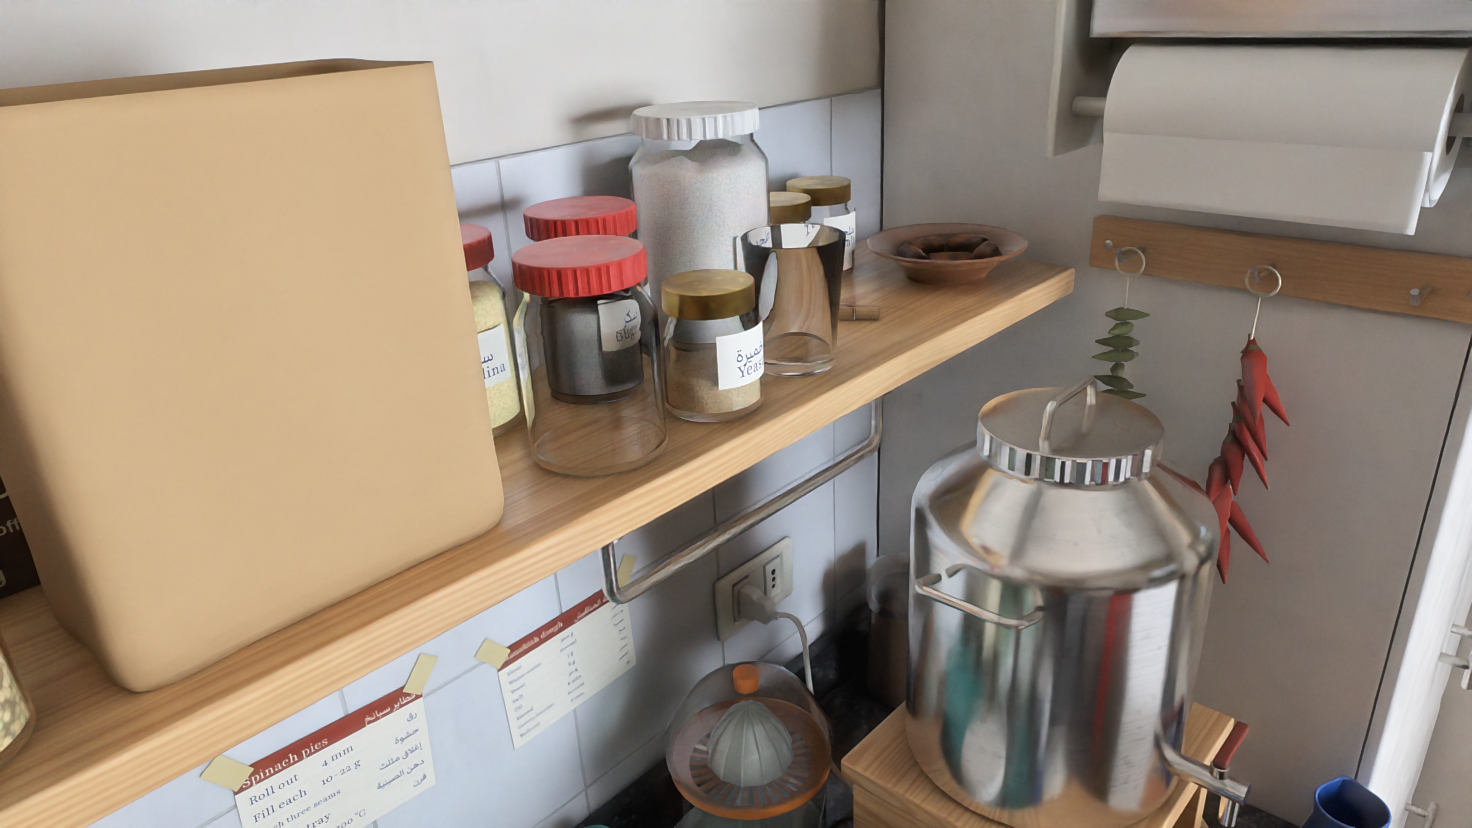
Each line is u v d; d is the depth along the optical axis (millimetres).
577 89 787
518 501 581
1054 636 703
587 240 608
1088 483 704
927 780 839
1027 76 963
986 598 718
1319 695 976
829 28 995
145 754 407
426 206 470
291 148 417
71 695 435
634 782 1034
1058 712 728
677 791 1064
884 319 853
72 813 392
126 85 452
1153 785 775
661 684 1036
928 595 705
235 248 410
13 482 435
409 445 496
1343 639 942
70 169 362
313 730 741
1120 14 804
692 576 1031
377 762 790
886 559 1299
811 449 1136
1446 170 721
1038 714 734
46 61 530
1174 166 786
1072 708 725
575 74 783
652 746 1050
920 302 892
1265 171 744
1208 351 936
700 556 662
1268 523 953
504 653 861
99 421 389
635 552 957
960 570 728
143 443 403
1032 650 714
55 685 442
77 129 361
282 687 446
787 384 728
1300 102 716
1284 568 957
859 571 1283
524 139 762
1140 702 729
